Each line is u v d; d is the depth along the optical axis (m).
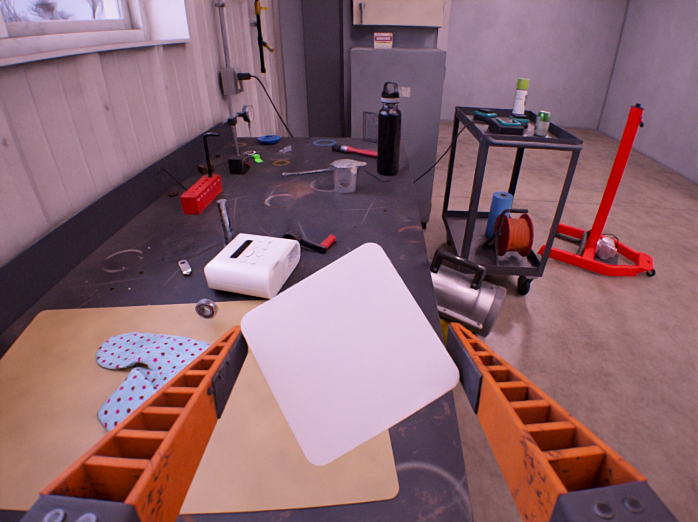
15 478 0.358
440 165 3.953
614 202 3.201
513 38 5.197
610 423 1.334
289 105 2.656
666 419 1.327
